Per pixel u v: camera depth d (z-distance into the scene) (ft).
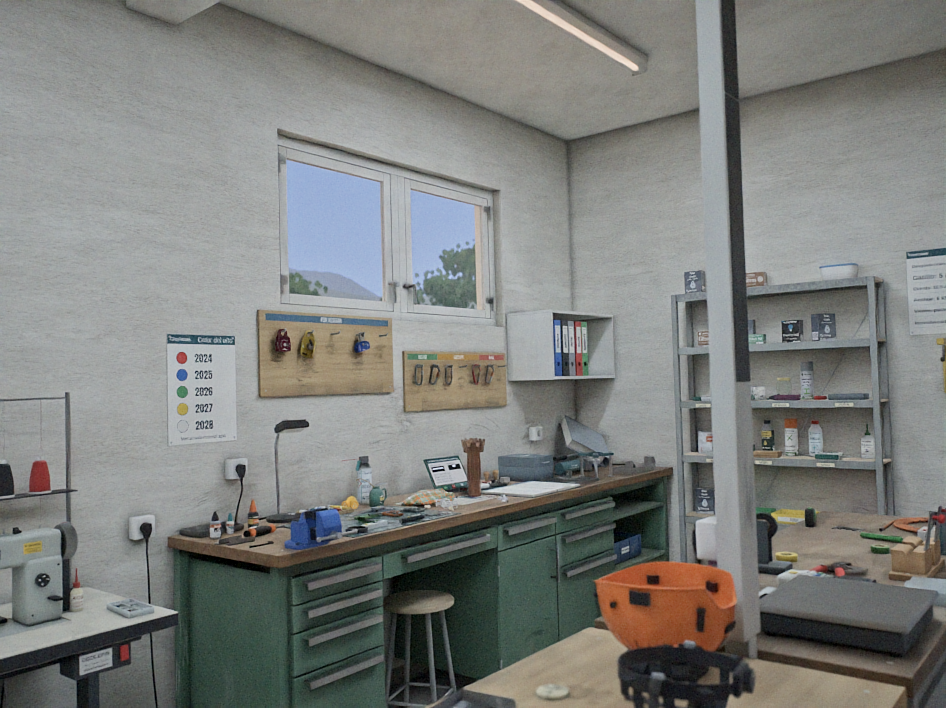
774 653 5.349
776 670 5.021
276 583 8.668
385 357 12.935
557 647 5.568
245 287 10.995
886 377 13.479
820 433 13.974
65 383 9.079
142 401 9.776
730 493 5.310
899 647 5.156
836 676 4.894
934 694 5.346
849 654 5.269
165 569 9.908
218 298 10.660
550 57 13.037
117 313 9.583
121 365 9.593
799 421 14.511
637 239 16.539
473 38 12.237
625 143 16.735
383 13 11.331
